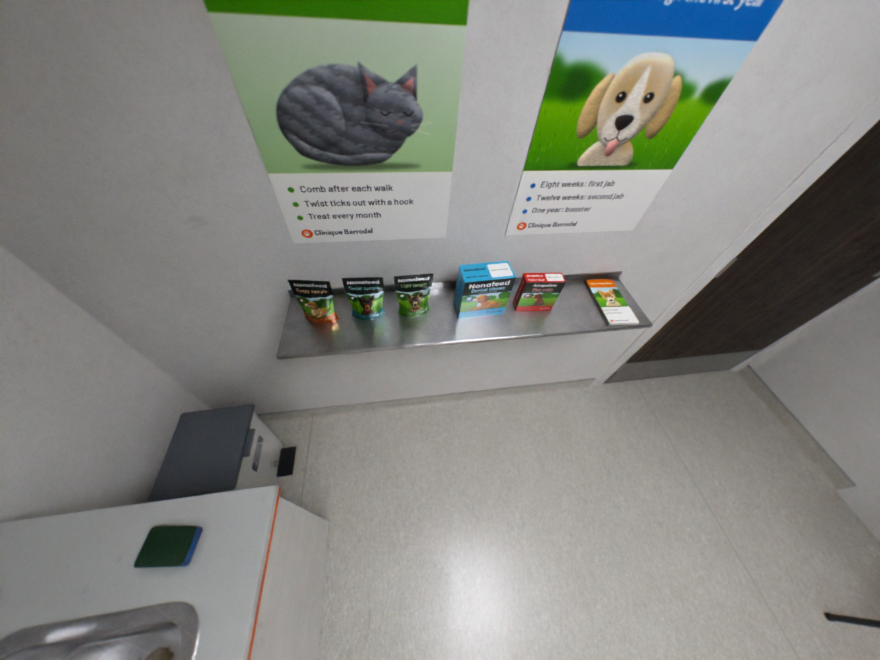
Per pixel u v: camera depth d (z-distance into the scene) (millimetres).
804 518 1517
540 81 619
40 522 675
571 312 1003
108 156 617
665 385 1964
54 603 596
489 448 1652
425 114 633
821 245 1158
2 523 670
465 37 547
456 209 821
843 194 972
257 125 607
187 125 595
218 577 633
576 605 1265
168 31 494
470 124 663
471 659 1152
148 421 1115
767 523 1494
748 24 590
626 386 1944
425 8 512
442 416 1752
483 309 945
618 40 581
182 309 963
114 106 558
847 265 1287
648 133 728
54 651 623
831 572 1383
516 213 852
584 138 717
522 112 659
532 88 627
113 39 493
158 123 586
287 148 646
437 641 1177
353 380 1465
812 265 1252
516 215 857
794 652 1211
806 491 1599
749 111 726
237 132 615
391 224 824
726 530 1466
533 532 1419
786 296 1416
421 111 628
